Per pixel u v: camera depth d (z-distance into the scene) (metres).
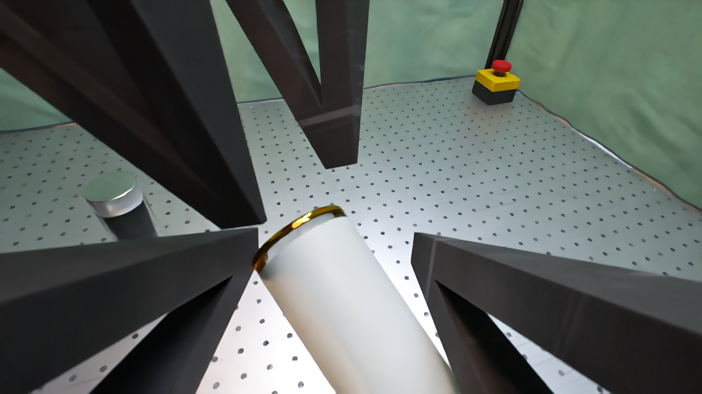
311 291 0.077
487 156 0.625
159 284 0.051
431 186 0.555
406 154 0.618
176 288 0.056
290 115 0.699
